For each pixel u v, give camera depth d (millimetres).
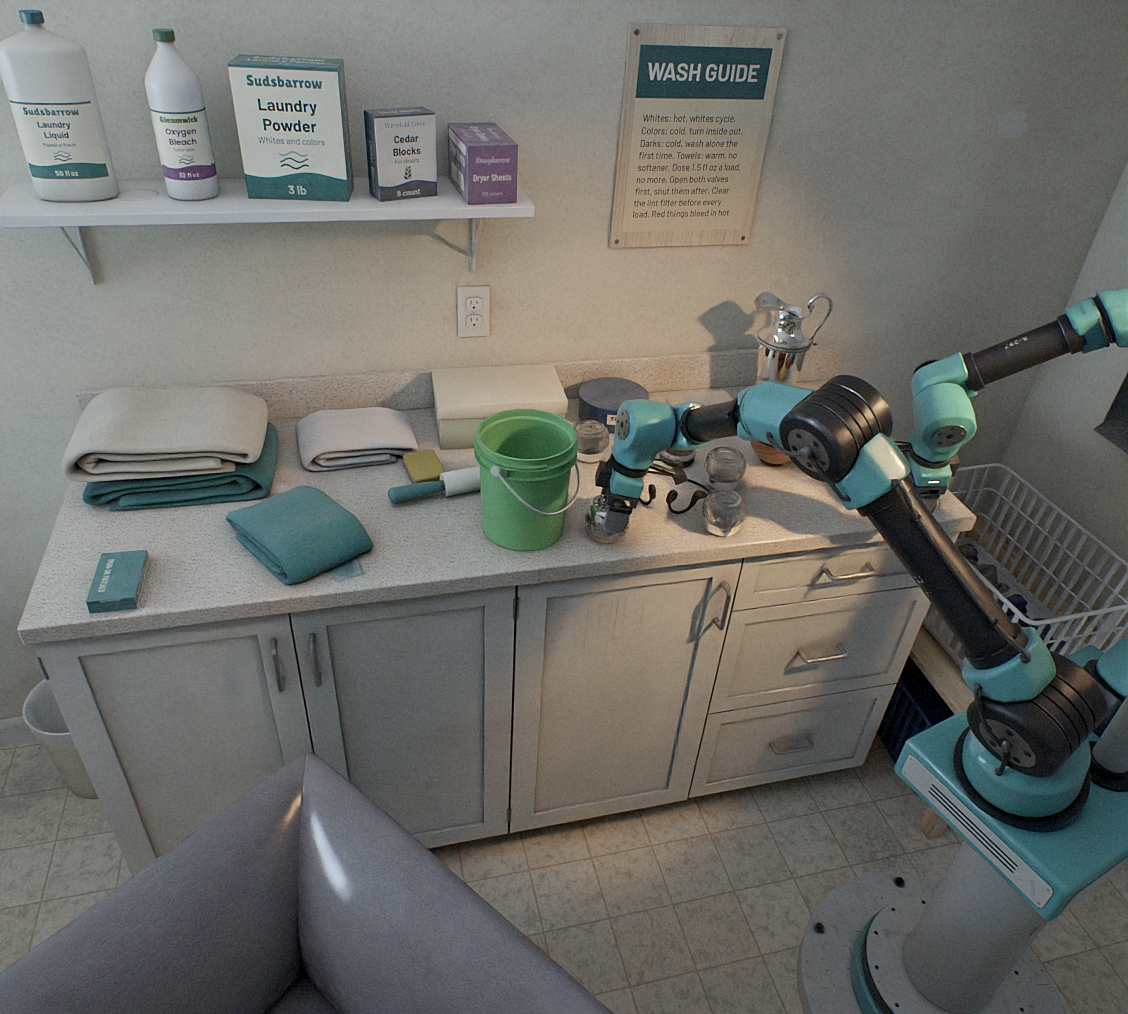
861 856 2096
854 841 2129
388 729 1682
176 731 1548
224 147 1542
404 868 1228
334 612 1467
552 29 1560
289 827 1305
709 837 2114
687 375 2031
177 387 1746
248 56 1414
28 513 1862
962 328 2193
